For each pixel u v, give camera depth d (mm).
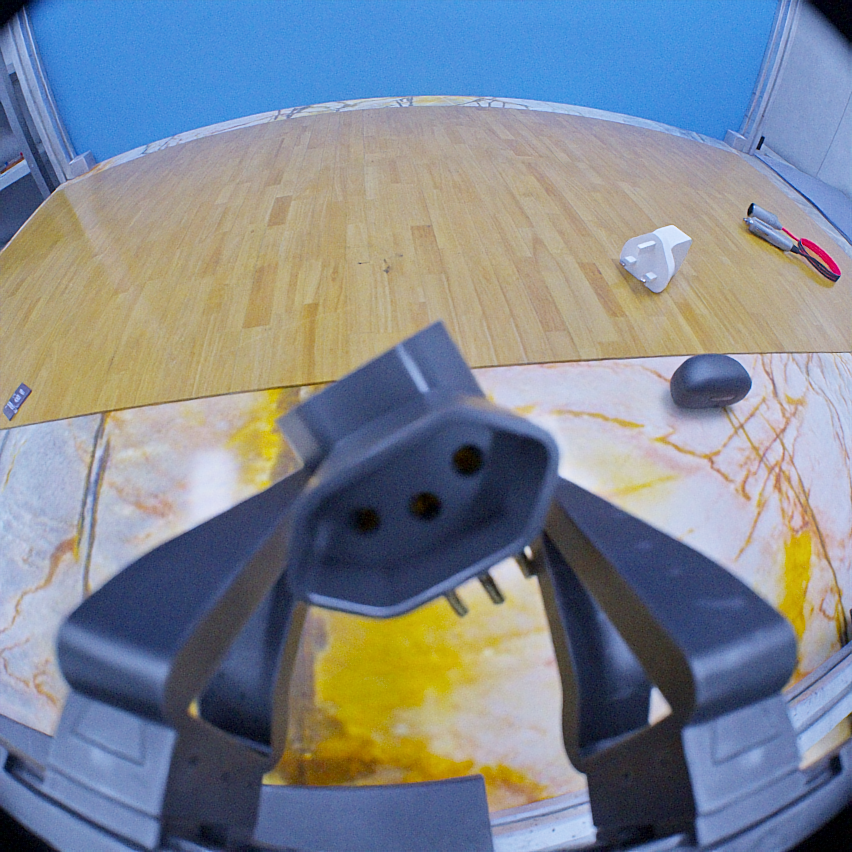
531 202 357
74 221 399
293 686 155
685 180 437
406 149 428
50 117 403
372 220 334
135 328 269
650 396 238
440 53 522
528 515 53
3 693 124
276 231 329
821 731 96
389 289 282
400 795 105
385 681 157
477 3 439
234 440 221
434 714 150
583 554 67
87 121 467
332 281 288
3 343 274
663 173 440
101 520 191
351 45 493
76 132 475
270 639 72
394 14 452
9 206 977
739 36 402
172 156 483
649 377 246
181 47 421
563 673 73
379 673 159
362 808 101
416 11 450
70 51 332
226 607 50
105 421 227
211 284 292
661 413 231
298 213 345
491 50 519
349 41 486
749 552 181
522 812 116
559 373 246
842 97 558
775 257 350
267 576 64
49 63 329
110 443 219
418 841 94
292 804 100
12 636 145
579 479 209
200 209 366
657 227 349
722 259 329
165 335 264
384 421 67
